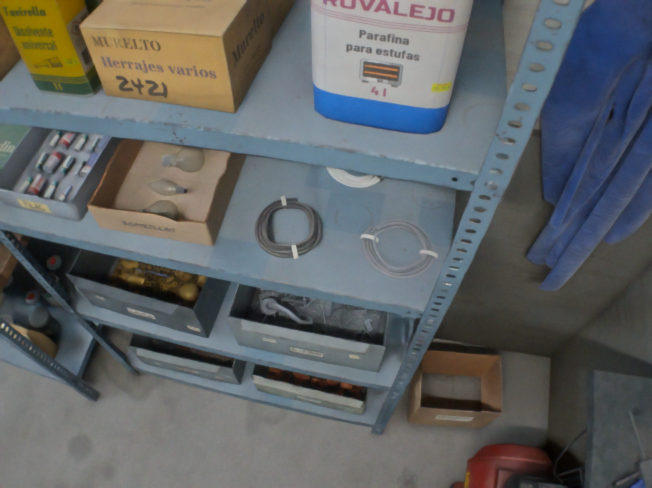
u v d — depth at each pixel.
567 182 1.009
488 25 0.733
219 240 0.972
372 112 0.580
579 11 0.362
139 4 0.564
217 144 0.626
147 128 0.627
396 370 1.342
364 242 0.958
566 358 1.813
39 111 0.640
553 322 1.726
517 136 0.500
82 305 1.445
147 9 0.556
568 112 0.904
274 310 1.363
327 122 0.609
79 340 1.805
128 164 1.057
